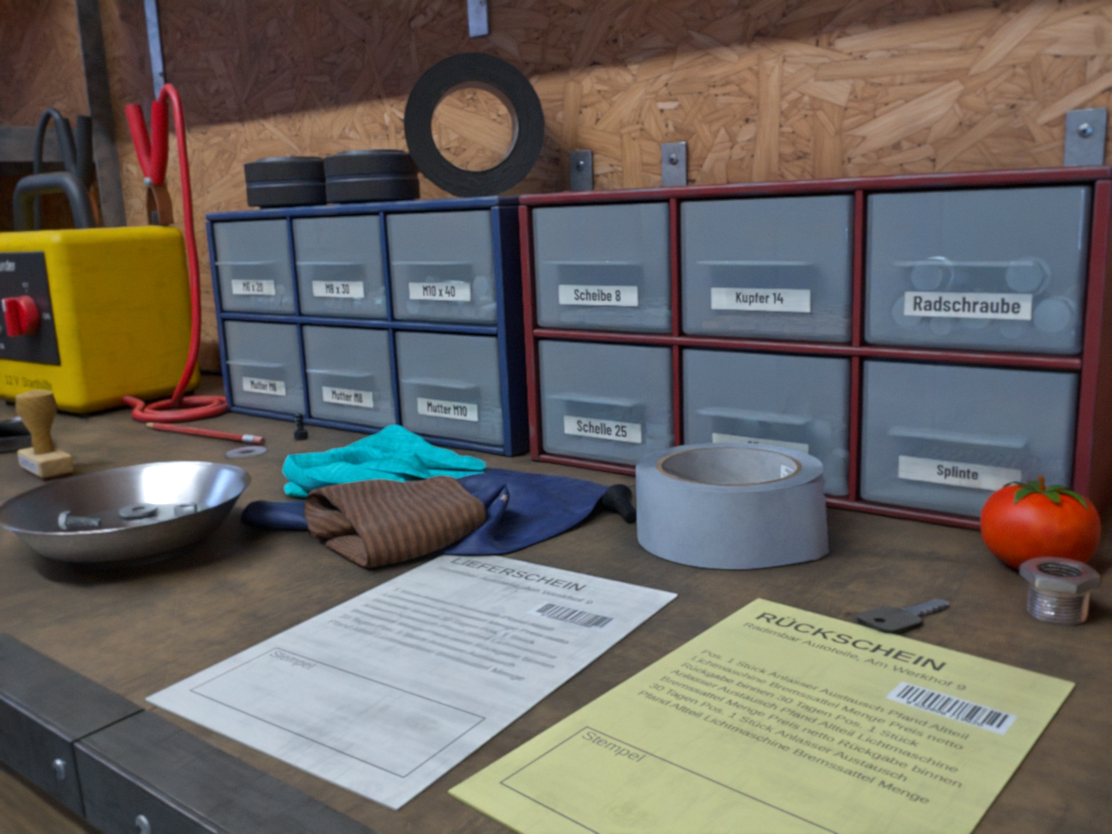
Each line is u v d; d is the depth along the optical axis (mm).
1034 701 374
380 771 347
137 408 1013
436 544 559
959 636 434
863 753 345
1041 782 324
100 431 953
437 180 844
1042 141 655
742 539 520
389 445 777
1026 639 428
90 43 1322
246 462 805
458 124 971
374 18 1013
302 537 609
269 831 314
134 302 1048
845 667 409
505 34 914
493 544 565
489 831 312
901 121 710
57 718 392
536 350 751
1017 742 346
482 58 828
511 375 773
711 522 521
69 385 1008
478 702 393
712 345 651
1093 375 512
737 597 489
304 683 415
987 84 669
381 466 685
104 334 1023
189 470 661
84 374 1009
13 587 543
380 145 1044
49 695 412
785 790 325
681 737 361
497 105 936
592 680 409
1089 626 438
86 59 1320
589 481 696
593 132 875
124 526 607
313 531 591
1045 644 422
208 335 1316
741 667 413
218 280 991
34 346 1028
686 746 354
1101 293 503
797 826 306
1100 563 510
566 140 895
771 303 619
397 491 628
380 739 368
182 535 559
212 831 316
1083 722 359
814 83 744
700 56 797
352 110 1060
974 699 378
